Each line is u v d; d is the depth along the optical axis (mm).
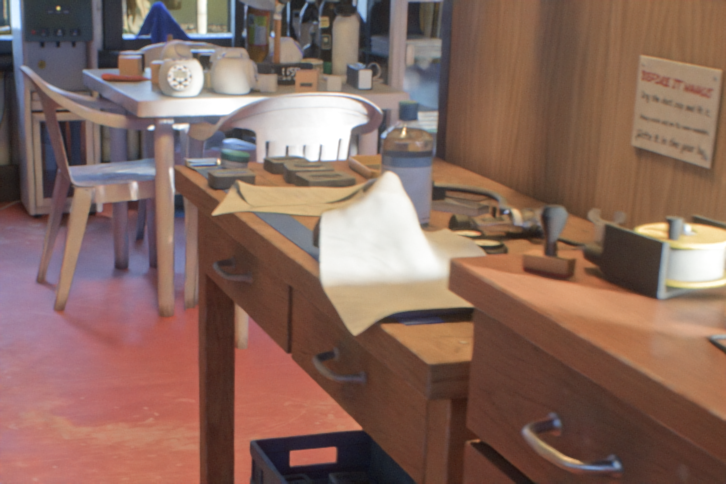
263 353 4313
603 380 1143
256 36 5030
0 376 4068
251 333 4514
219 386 2755
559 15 2285
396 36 4827
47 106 4633
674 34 1973
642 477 1149
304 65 4753
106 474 3377
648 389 1077
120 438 3607
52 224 5054
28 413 3775
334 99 4158
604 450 1206
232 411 2781
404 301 1747
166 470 3406
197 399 3901
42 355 4263
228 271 2491
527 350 1331
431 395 1538
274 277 2213
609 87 2154
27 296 4904
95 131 6054
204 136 4308
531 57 2391
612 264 1332
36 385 3996
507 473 1407
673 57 1980
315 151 4247
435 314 1682
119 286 5051
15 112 6338
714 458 1047
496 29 2510
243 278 2343
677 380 1058
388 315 1669
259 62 4776
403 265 1842
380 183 1884
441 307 1667
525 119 2433
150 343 4396
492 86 2546
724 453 987
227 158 2598
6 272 5221
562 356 1207
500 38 2498
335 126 4229
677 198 2002
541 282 1333
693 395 1026
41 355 4263
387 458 2785
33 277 5156
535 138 2403
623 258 1316
